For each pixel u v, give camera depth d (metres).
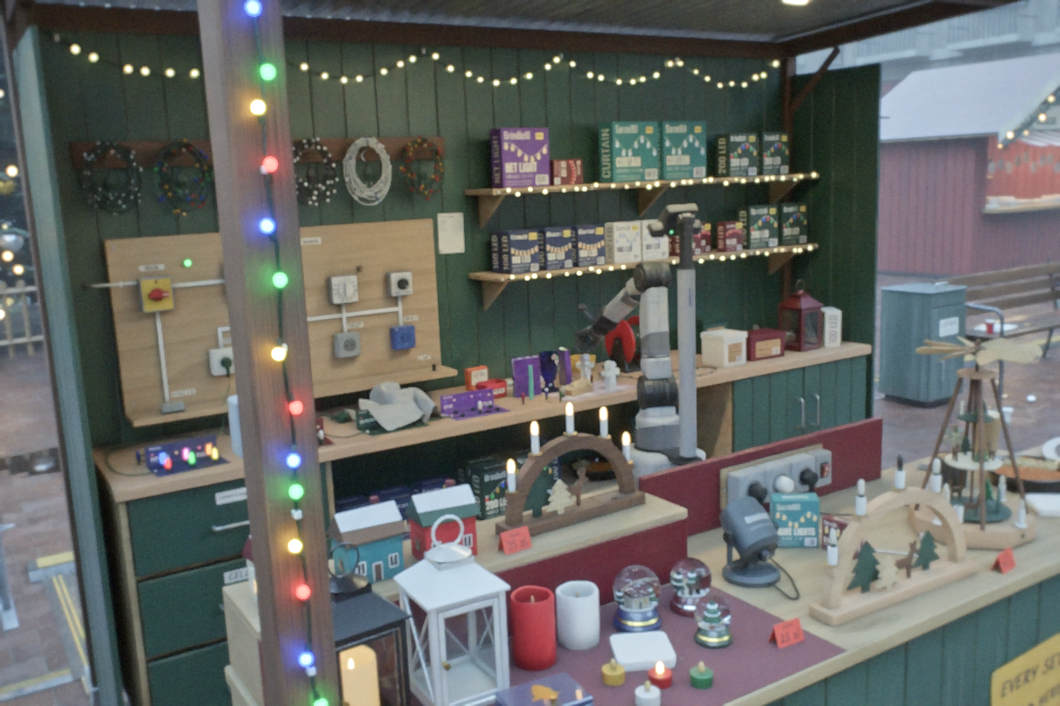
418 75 3.514
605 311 3.439
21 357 10.458
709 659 1.662
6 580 3.994
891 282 13.799
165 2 3.096
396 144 3.481
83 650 3.619
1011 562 1.985
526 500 1.882
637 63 4.033
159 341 3.100
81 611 3.119
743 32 4.306
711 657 1.668
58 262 2.522
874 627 1.756
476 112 3.662
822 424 4.173
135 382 3.087
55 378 2.973
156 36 3.023
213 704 2.868
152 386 3.117
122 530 2.678
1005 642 1.993
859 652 1.687
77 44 2.907
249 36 0.994
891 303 6.783
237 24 0.986
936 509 1.901
